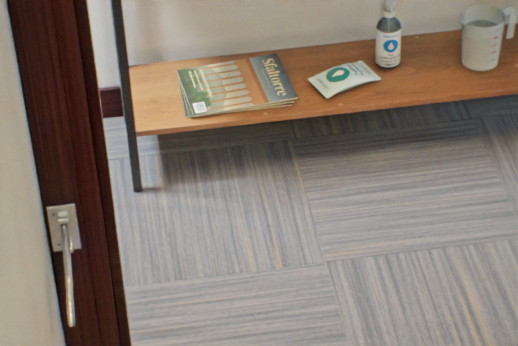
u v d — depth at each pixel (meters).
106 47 3.864
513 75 3.784
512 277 3.460
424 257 3.523
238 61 3.847
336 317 3.372
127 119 3.588
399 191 3.720
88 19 1.437
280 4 3.859
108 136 3.937
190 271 3.508
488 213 3.643
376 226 3.617
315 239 3.585
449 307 3.387
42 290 1.346
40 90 1.405
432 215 3.643
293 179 3.770
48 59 1.383
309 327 3.349
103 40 3.849
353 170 3.792
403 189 3.725
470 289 3.432
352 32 3.953
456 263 3.503
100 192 1.583
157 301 3.431
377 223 3.625
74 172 1.476
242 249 3.565
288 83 3.762
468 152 3.836
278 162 3.827
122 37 3.430
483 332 3.322
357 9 3.907
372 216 3.647
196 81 3.781
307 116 3.695
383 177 3.766
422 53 3.876
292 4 3.865
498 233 3.583
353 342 3.308
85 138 1.468
